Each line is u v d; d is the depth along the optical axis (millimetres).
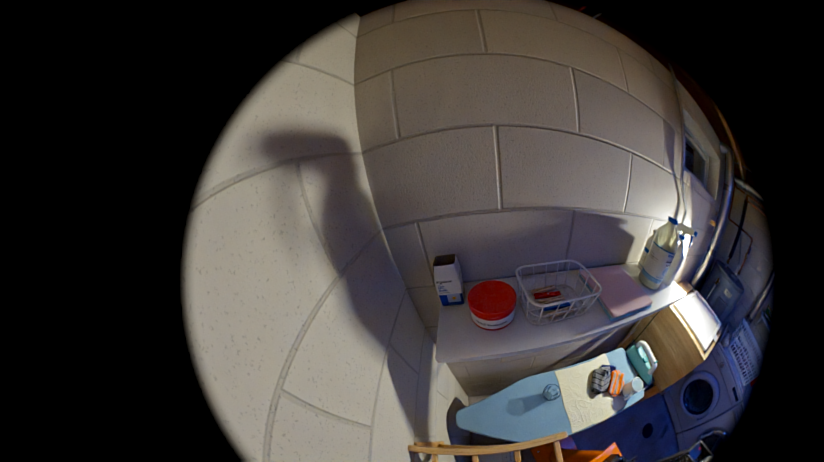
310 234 155
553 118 232
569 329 338
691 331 367
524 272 497
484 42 96
